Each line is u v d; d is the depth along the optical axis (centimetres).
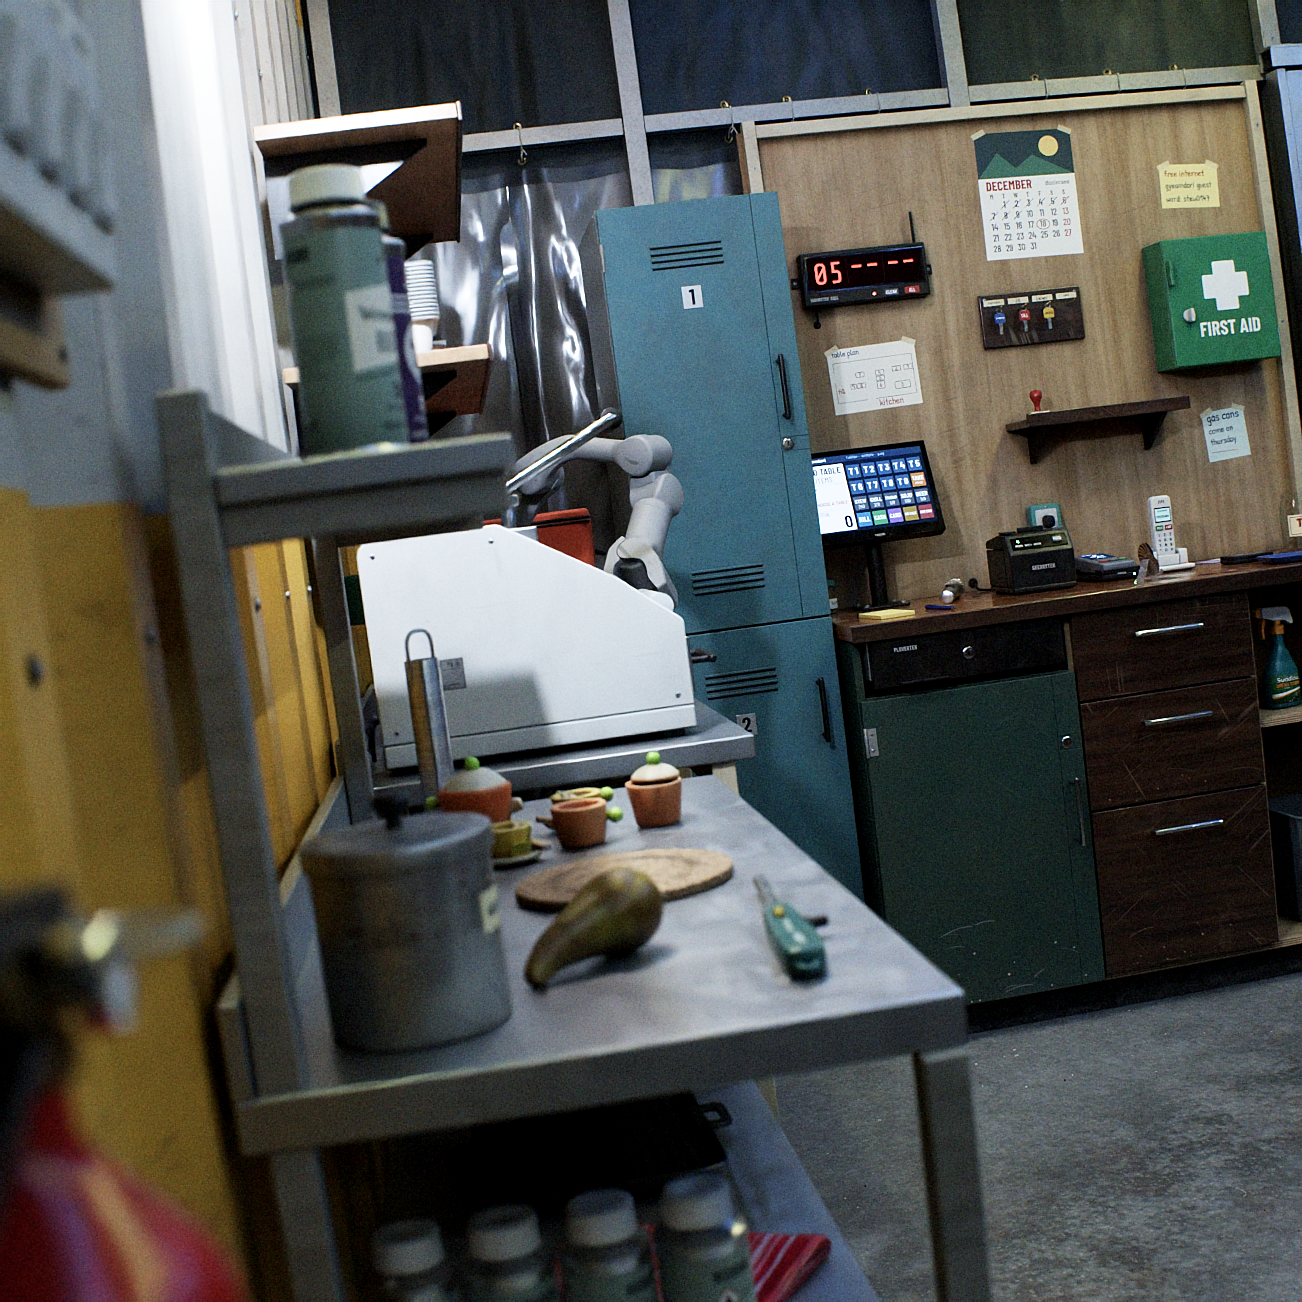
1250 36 402.6
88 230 70.8
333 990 106.7
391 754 212.4
